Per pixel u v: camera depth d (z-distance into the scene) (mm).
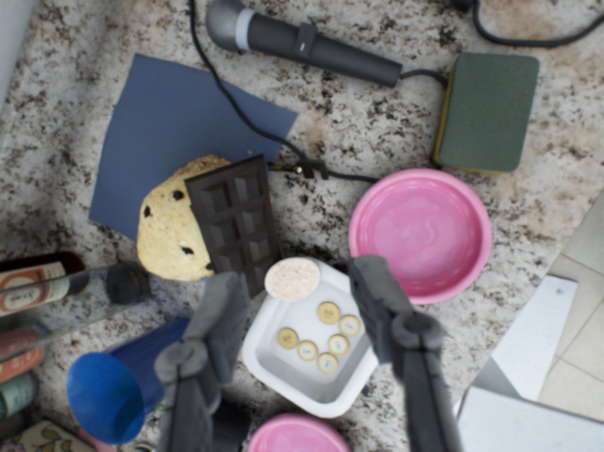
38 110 342
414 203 293
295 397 321
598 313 1036
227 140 340
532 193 276
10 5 289
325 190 320
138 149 368
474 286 294
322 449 337
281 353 341
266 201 253
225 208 228
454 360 304
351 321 317
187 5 338
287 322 336
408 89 293
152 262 259
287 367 338
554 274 1059
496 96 248
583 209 267
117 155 375
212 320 82
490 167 254
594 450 310
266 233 269
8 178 348
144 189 370
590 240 1024
